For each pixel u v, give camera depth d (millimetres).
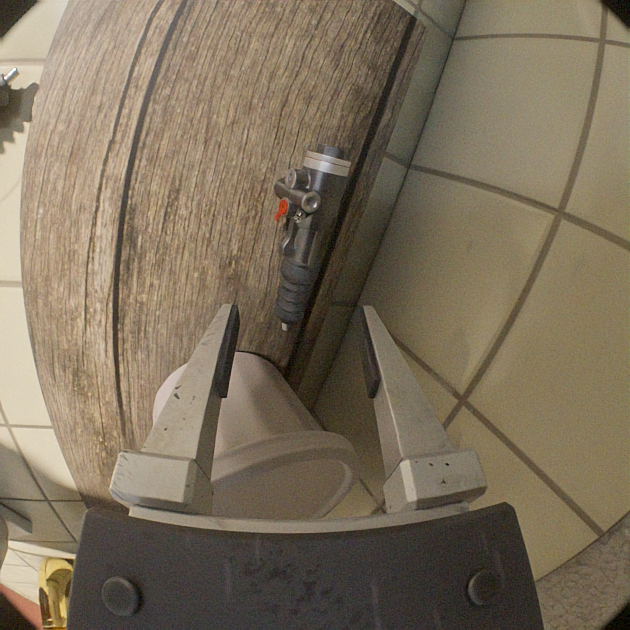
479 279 148
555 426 108
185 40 92
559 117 101
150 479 50
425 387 175
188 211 139
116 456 191
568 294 108
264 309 193
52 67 68
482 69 132
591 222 97
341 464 157
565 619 75
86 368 149
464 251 156
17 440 138
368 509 206
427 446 63
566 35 82
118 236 127
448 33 142
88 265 125
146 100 101
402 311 193
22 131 76
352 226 193
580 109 90
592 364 97
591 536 79
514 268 131
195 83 107
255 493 130
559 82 96
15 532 149
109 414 171
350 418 231
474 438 144
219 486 107
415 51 142
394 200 199
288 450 120
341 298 223
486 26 122
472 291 152
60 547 209
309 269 167
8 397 125
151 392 181
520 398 126
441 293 169
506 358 134
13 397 127
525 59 108
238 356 186
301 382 249
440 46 146
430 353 174
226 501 123
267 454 116
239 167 140
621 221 85
